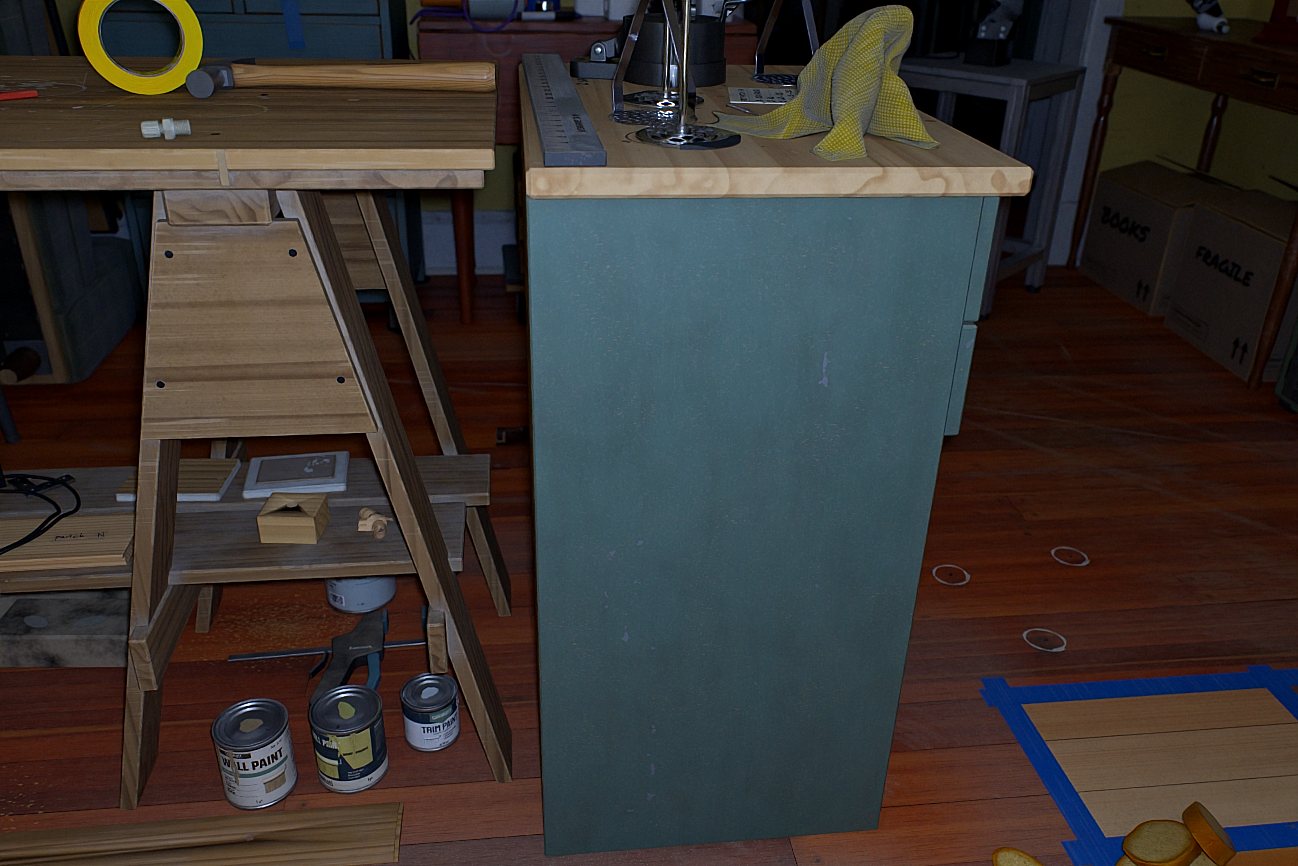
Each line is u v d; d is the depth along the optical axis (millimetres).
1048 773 1353
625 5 2435
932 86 2724
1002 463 2113
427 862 1204
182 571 1209
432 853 1215
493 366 2486
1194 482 2062
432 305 2847
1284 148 2922
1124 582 1747
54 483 1371
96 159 866
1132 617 1660
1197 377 2535
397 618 1609
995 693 1489
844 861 1220
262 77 1137
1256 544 1863
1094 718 1448
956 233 930
